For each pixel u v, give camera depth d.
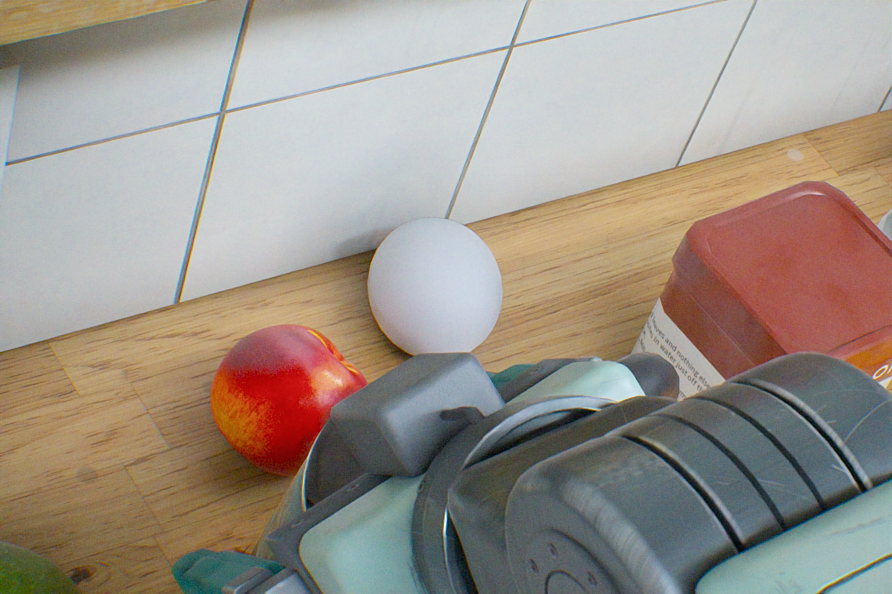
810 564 0.391
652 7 1.060
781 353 0.957
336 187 1.032
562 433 0.507
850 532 0.399
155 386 1.000
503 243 1.126
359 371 0.980
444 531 0.504
